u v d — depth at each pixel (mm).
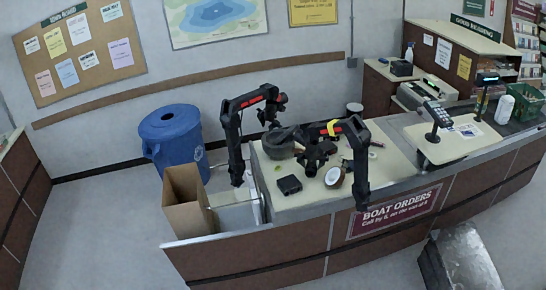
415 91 2134
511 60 1962
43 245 2184
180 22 2283
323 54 2747
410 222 1614
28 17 1754
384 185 1315
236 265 1448
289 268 1585
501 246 1710
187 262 1350
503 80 2163
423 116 1815
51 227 2384
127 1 2023
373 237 1582
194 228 1432
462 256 1431
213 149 3198
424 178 1357
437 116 1142
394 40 2808
